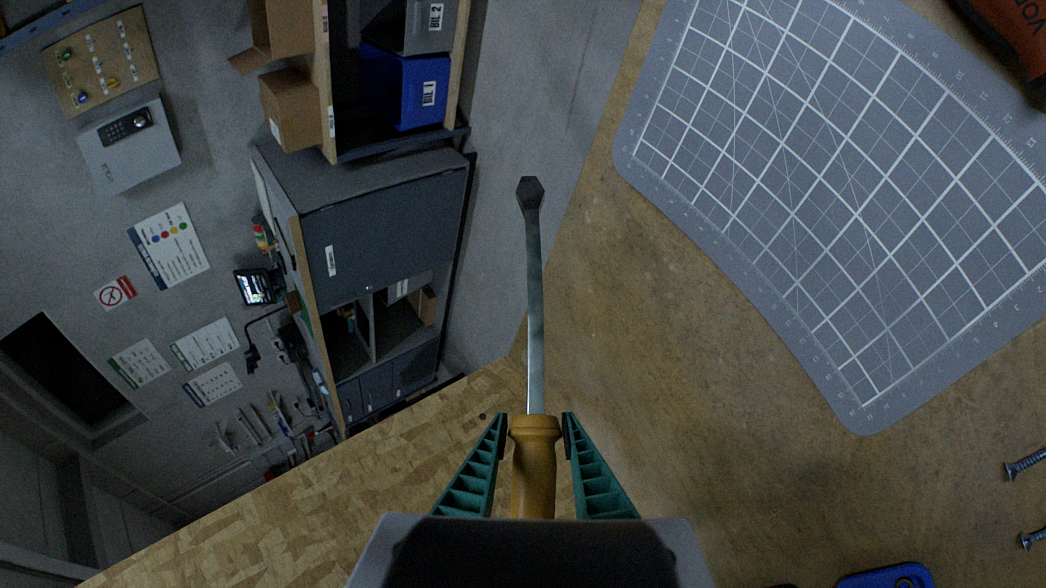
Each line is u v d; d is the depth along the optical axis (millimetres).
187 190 1464
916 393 104
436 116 1413
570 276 319
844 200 111
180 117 1191
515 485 172
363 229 1500
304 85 1114
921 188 72
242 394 2853
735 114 140
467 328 2398
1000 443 61
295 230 1305
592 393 360
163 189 1385
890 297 106
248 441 3403
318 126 1231
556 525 52
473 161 1586
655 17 144
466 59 1300
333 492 378
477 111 1421
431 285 2341
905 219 85
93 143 973
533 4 915
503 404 439
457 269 2185
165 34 892
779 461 203
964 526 82
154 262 1619
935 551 100
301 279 1515
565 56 953
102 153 1026
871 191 96
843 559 167
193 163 1384
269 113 1223
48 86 736
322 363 2053
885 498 133
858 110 83
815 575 191
